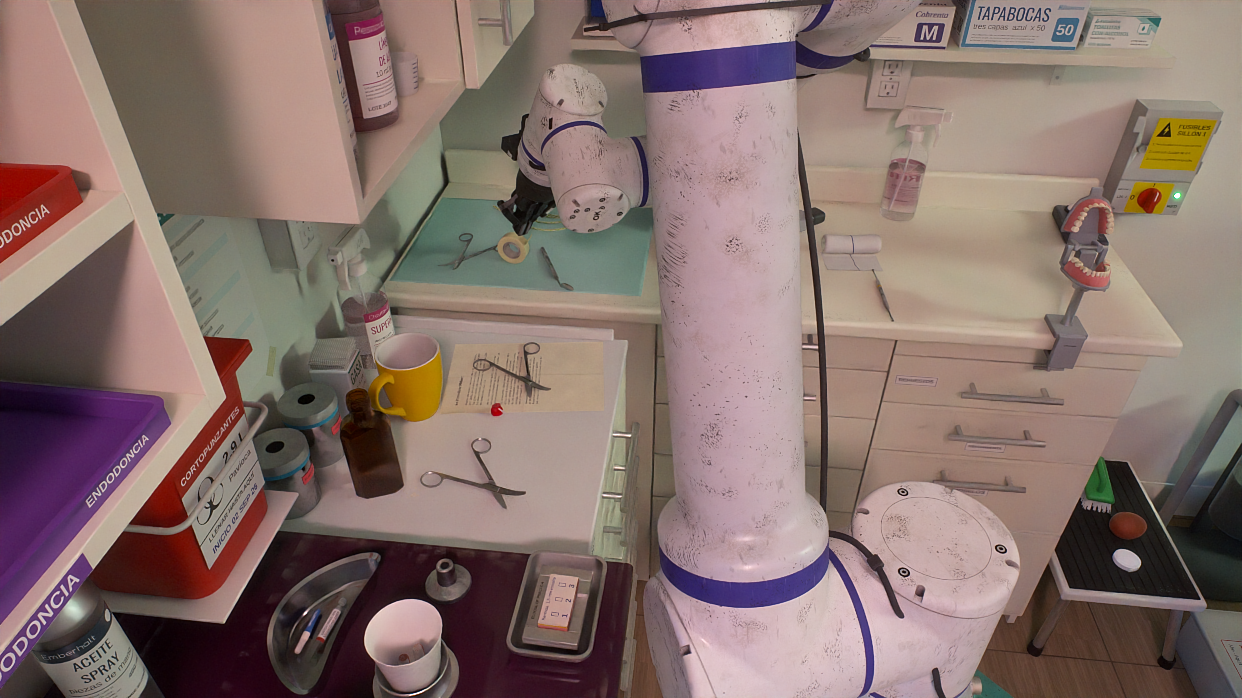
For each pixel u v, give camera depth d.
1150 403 1.938
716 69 0.568
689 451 0.689
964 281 1.436
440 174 1.752
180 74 0.630
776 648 0.708
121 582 0.740
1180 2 1.425
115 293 0.450
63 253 0.373
